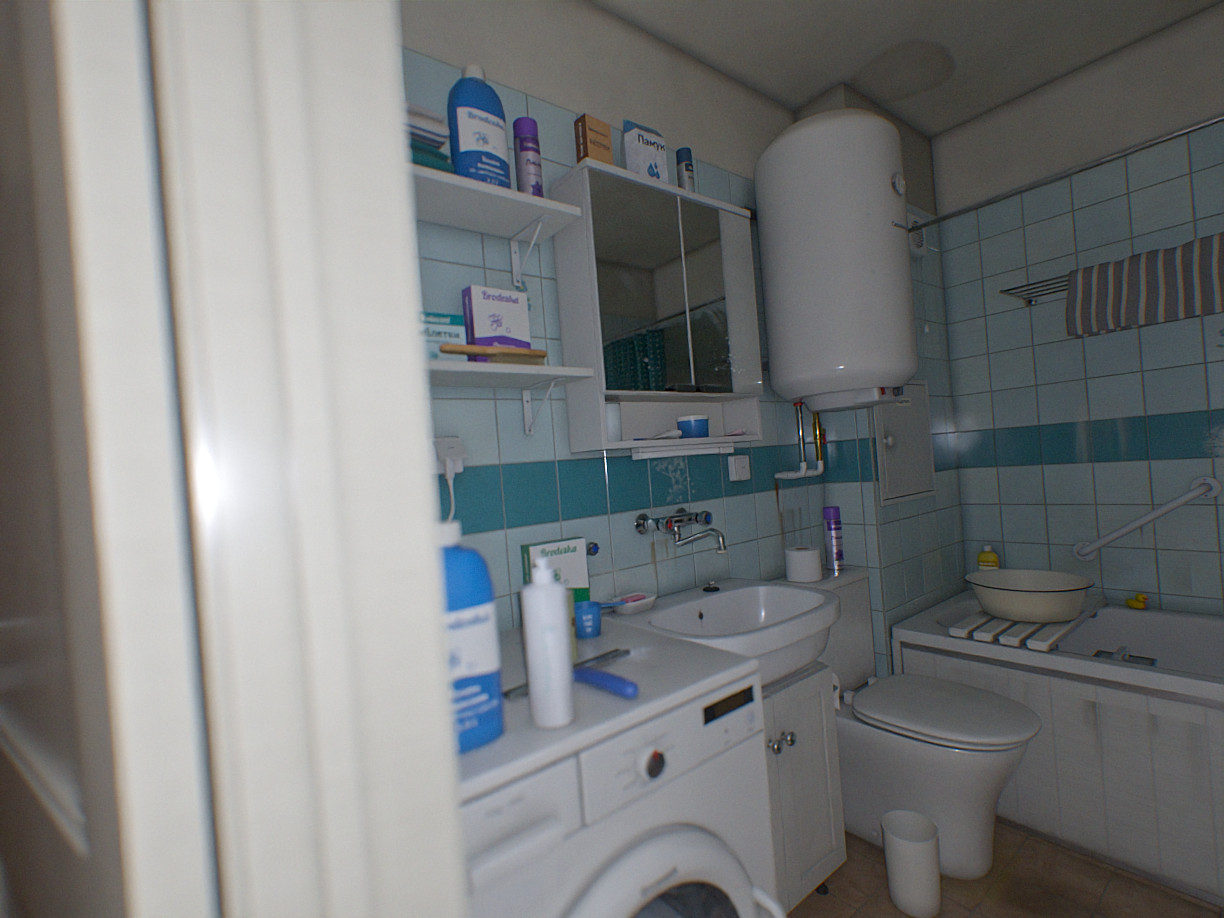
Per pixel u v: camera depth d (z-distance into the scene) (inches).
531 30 57.90
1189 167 73.41
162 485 14.50
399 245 18.40
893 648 79.64
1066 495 85.48
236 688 15.18
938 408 93.10
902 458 84.29
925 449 89.03
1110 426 81.05
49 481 19.09
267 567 15.75
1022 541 90.23
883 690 69.39
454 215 48.93
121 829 13.81
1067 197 83.15
